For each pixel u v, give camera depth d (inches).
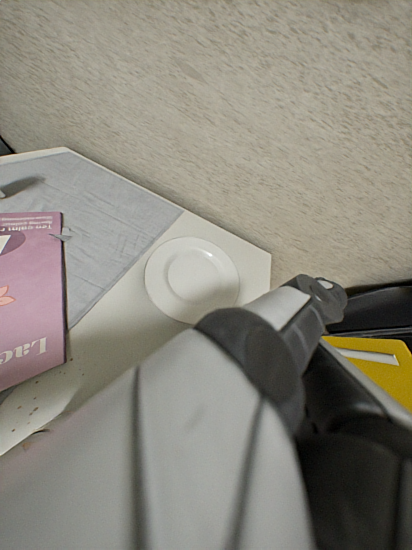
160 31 6.63
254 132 8.24
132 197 12.64
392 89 5.71
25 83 10.63
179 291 9.02
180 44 6.72
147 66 7.68
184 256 10.71
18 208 8.65
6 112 13.29
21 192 9.32
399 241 9.91
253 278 12.11
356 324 15.71
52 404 5.11
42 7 7.34
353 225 10.20
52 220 8.69
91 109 10.42
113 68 8.23
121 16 6.68
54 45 8.35
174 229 12.24
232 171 10.32
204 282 10.02
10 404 4.82
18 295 6.22
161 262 9.27
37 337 5.71
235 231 14.70
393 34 4.91
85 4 6.78
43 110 11.82
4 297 6.03
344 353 12.85
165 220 12.41
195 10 5.90
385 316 13.47
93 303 7.22
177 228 12.43
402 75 5.41
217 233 13.90
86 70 8.74
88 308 7.03
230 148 9.27
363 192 8.56
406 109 5.94
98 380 5.83
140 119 9.80
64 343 5.93
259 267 13.17
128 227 10.63
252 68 6.53
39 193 9.72
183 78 7.56
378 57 5.31
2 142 16.29
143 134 10.51
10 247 7.14
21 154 11.23
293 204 10.58
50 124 12.62
